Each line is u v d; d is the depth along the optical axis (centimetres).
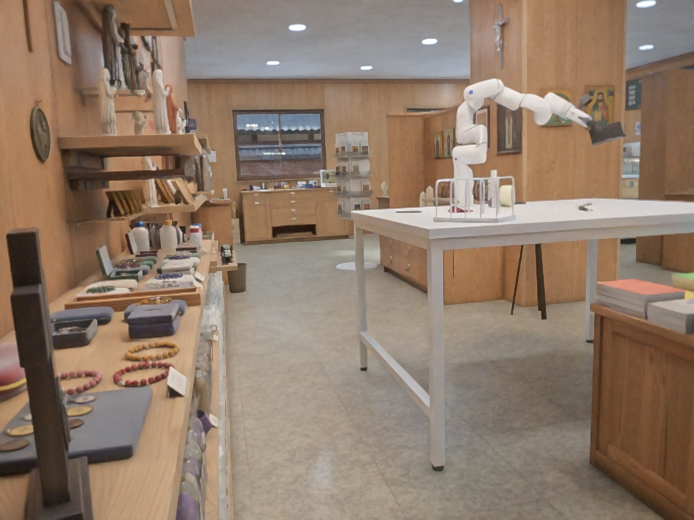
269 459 202.3
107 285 102.2
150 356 65.2
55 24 117.2
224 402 201.0
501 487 178.1
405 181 588.6
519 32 390.5
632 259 610.1
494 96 274.2
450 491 177.1
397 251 540.6
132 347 68.9
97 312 83.8
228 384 279.5
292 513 168.6
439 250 177.8
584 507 165.4
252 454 206.5
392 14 582.6
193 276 124.5
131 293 96.9
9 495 37.3
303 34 649.1
